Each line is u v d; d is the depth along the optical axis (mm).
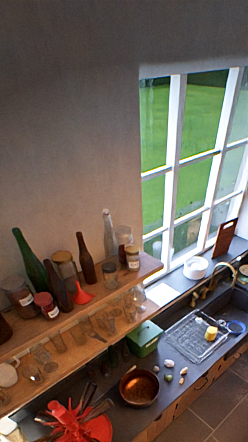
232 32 900
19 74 596
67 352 1196
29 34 567
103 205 979
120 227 1042
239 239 2391
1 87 588
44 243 908
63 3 573
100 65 693
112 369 1709
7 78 586
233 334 2218
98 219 1003
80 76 678
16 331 885
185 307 2085
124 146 887
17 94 615
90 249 1070
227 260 2175
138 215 1138
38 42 584
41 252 922
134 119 852
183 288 1944
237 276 2341
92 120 765
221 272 2219
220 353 1785
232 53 953
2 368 992
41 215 838
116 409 1528
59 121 709
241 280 2265
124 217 1089
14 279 829
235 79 1329
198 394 2388
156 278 1998
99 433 1432
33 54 591
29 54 586
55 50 612
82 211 933
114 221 1065
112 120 805
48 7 561
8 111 623
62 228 920
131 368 1696
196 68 1131
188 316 1913
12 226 797
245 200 2177
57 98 673
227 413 2446
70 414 1114
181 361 1745
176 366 1719
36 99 645
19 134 665
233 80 1337
